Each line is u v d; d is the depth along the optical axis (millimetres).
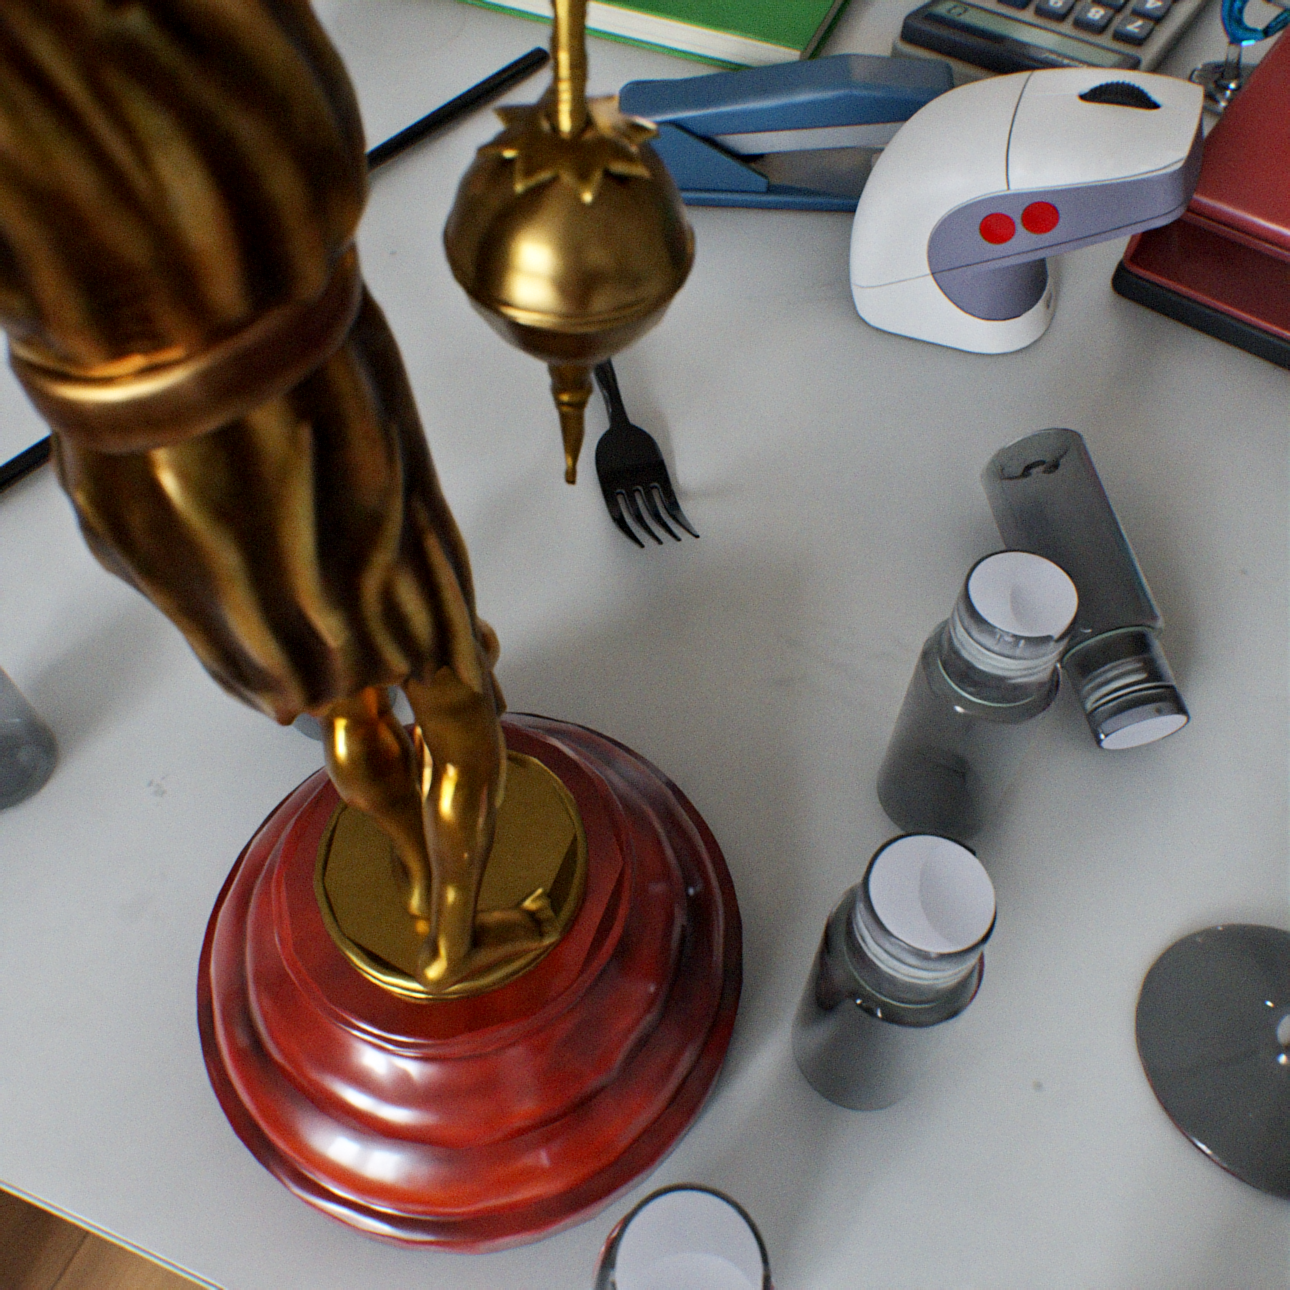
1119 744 369
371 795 219
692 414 453
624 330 158
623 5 576
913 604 403
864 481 434
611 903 275
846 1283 290
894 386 461
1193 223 492
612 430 437
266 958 286
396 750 215
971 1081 317
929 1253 294
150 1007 326
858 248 457
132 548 150
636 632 396
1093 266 500
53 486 429
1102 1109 313
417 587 174
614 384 445
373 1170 273
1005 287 449
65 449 141
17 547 413
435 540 173
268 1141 289
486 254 152
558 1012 263
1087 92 415
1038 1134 310
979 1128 310
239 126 114
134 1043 321
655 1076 284
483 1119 268
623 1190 291
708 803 361
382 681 189
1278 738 376
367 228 511
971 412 454
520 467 437
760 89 488
